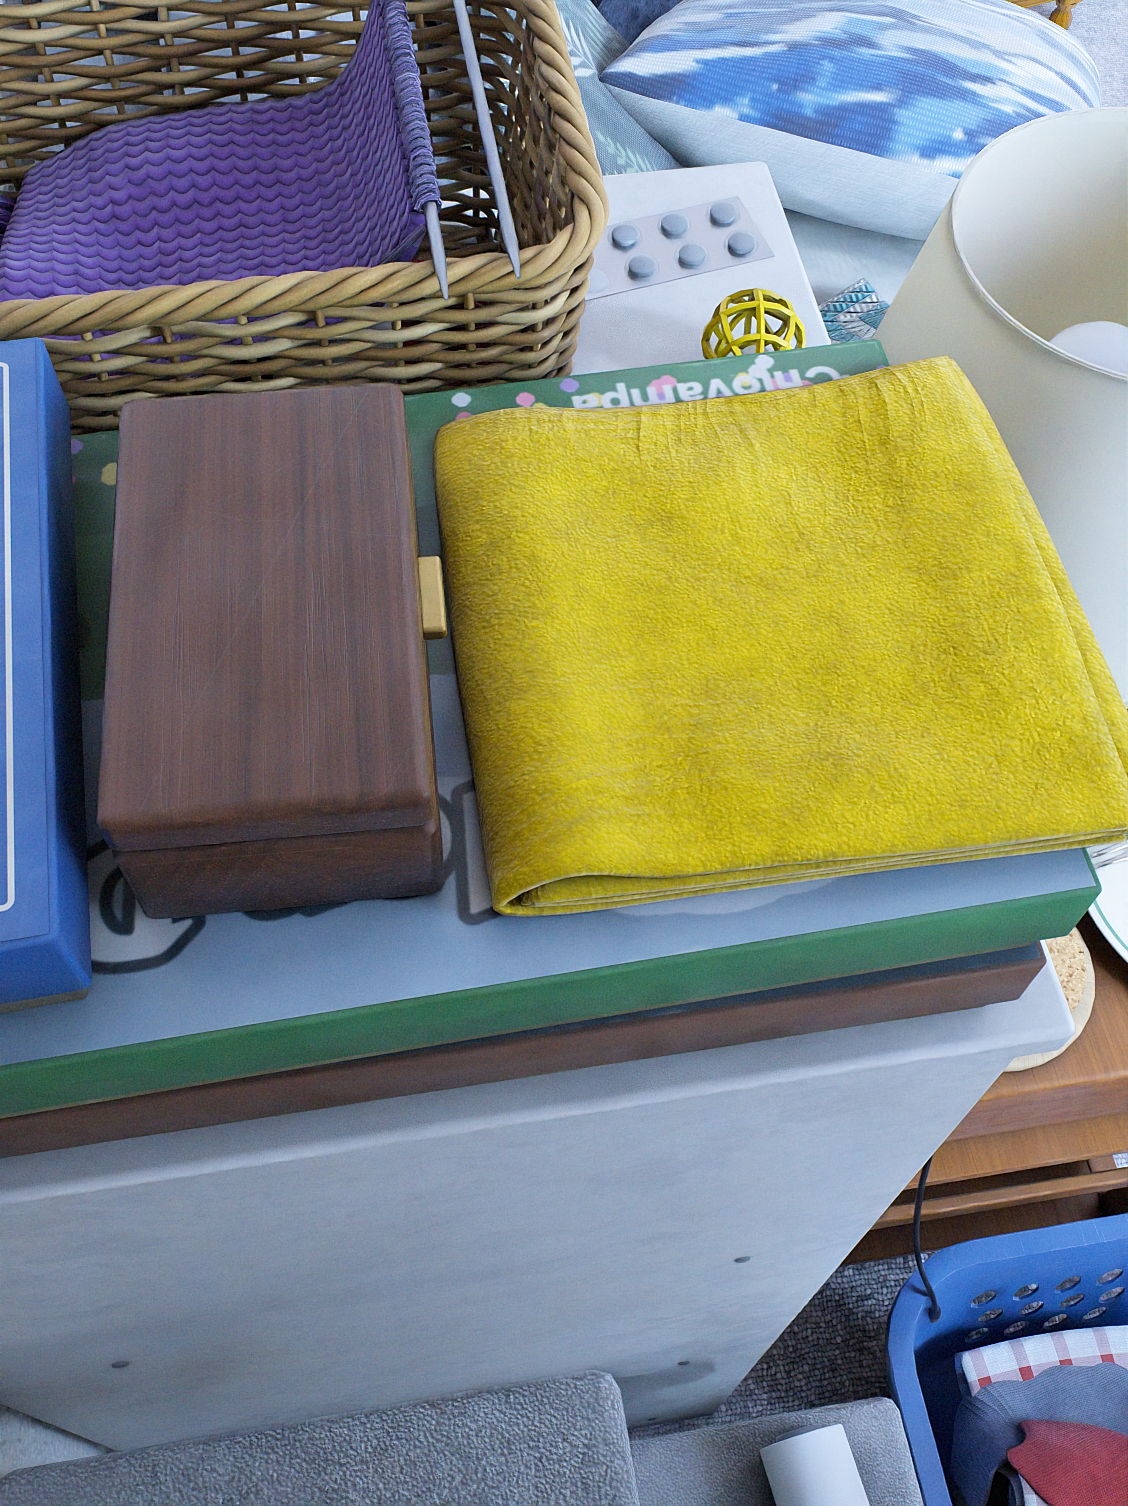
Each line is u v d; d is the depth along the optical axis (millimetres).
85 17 522
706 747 376
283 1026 348
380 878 353
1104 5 2375
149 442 374
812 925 363
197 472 370
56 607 363
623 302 598
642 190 633
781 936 361
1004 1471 1098
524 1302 695
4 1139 389
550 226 505
